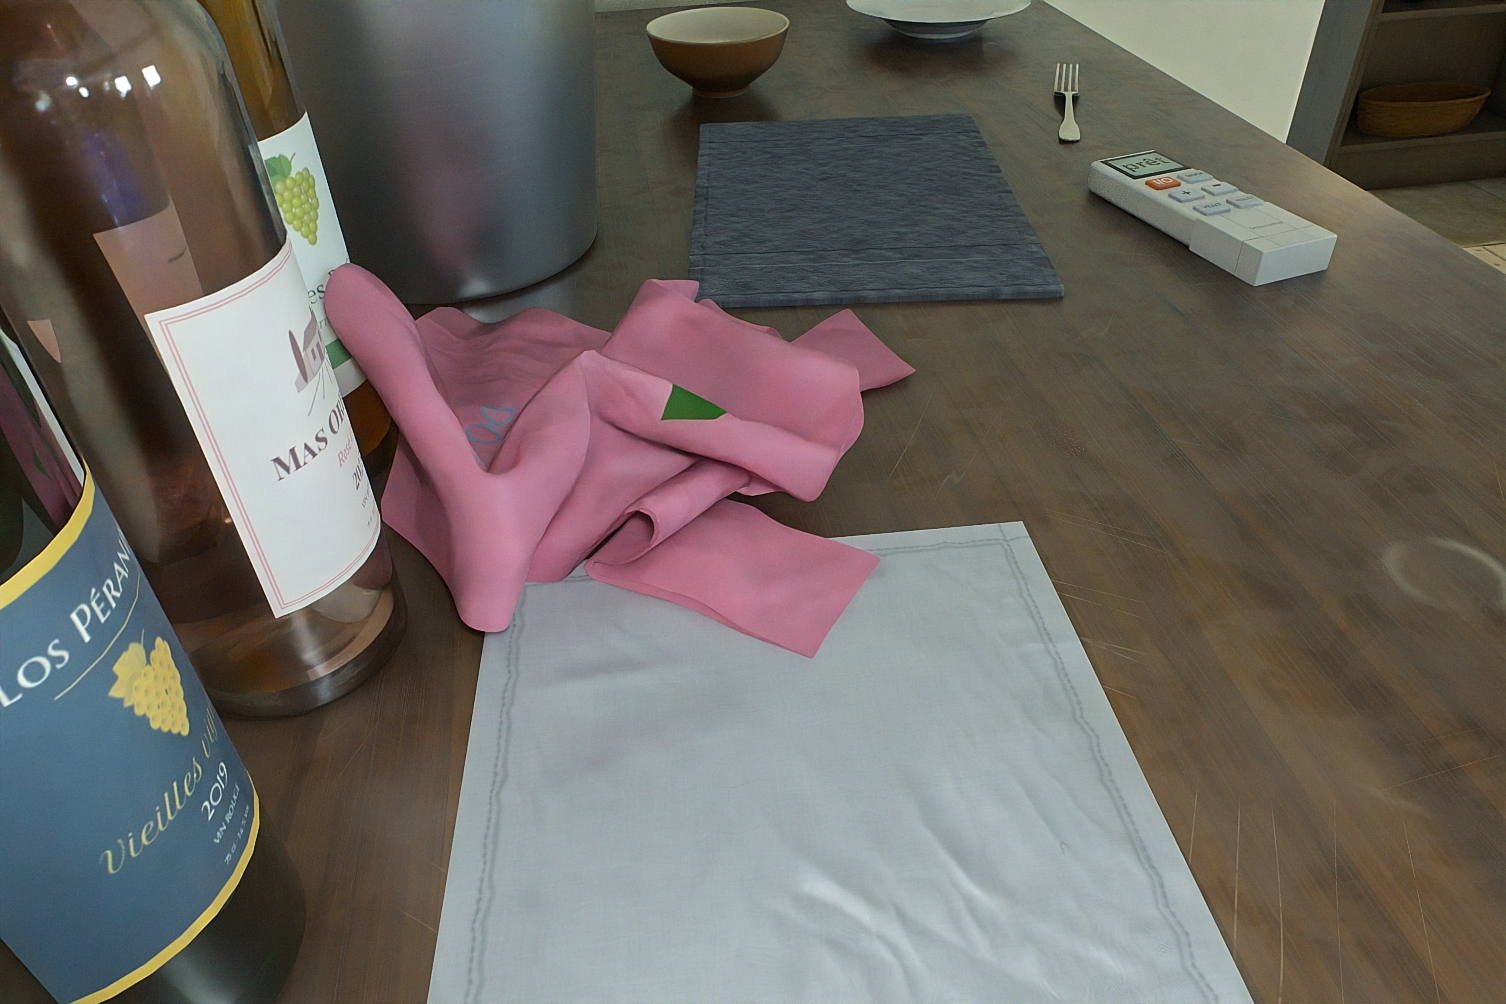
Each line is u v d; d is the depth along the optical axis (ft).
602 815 0.995
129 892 0.693
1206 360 1.627
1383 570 1.235
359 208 1.730
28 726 0.599
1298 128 10.029
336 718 1.105
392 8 1.510
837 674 1.128
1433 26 9.765
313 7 1.502
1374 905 0.900
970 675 1.121
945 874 0.934
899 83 2.823
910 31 3.153
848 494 1.385
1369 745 1.034
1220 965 0.860
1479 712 1.062
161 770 0.695
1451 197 9.884
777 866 0.945
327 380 0.995
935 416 1.526
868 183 2.223
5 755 0.594
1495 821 0.962
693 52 2.610
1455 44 9.908
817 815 0.987
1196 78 4.169
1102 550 1.279
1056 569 1.254
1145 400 1.542
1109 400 1.545
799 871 0.941
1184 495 1.360
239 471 0.921
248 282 0.866
